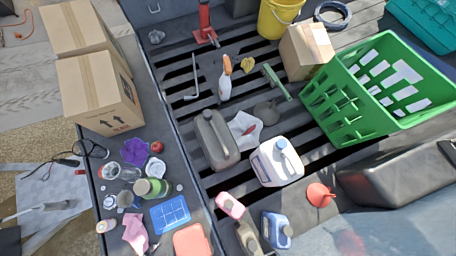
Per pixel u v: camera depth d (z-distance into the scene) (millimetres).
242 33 1179
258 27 1157
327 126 913
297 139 942
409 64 756
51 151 1723
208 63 1089
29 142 1749
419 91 764
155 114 981
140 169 877
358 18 1242
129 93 862
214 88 1031
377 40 796
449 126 851
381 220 653
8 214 1545
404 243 514
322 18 1240
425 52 1095
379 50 820
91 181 857
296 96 1030
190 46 1129
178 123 952
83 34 806
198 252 707
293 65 990
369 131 826
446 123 941
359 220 708
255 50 1134
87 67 750
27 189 1101
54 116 1840
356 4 1290
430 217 579
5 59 2037
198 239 721
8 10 2192
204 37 1103
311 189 842
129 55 1108
